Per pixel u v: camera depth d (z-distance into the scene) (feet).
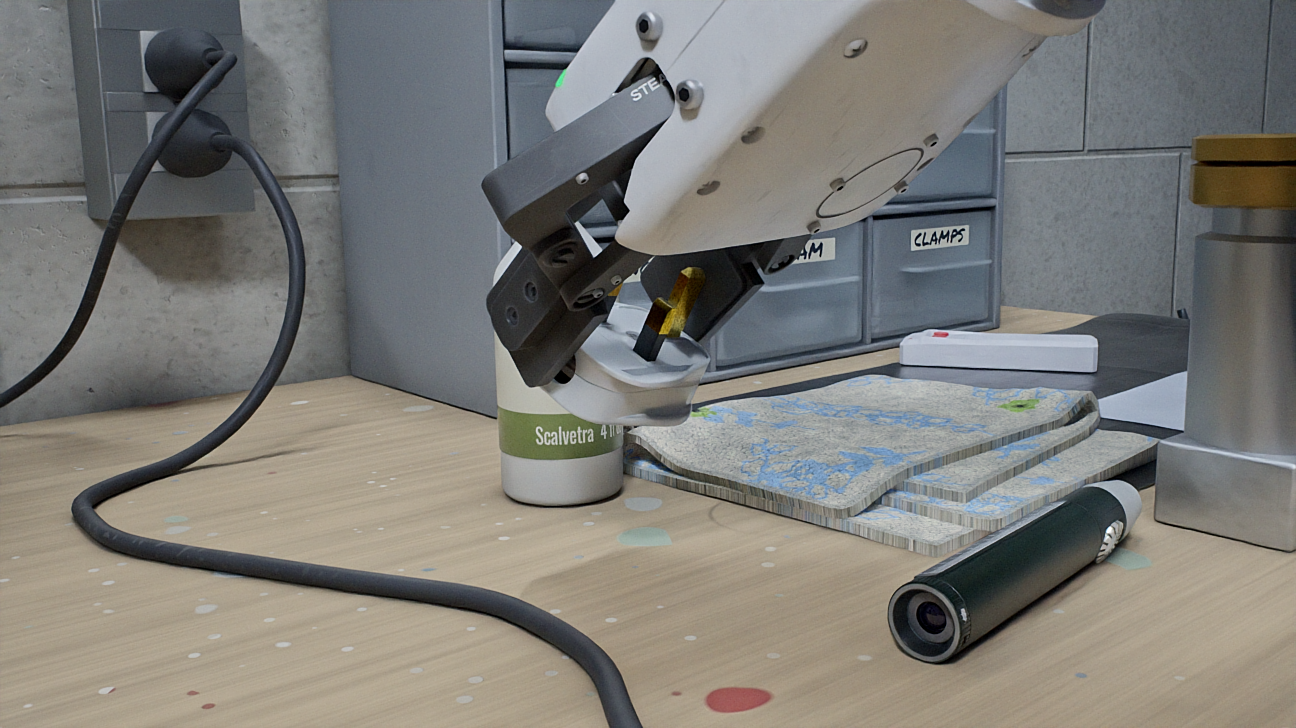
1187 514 1.375
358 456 1.774
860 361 2.457
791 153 0.883
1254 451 1.326
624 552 1.337
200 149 1.902
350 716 0.963
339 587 1.228
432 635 1.120
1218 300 1.335
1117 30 4.114
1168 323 2.761
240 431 1.944
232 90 2.056
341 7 2.224
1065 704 0.962
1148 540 1.346
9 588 1.261
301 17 2.279
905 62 0.834
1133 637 1.087
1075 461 1.559
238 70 2.059
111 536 1.362
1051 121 3.925
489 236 1.938
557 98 0.946
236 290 2.263
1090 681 1.001
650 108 0.876
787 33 0.786
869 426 1.659
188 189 2.029
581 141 0.883
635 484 1.602
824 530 1.400
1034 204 3.921
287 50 2.269
